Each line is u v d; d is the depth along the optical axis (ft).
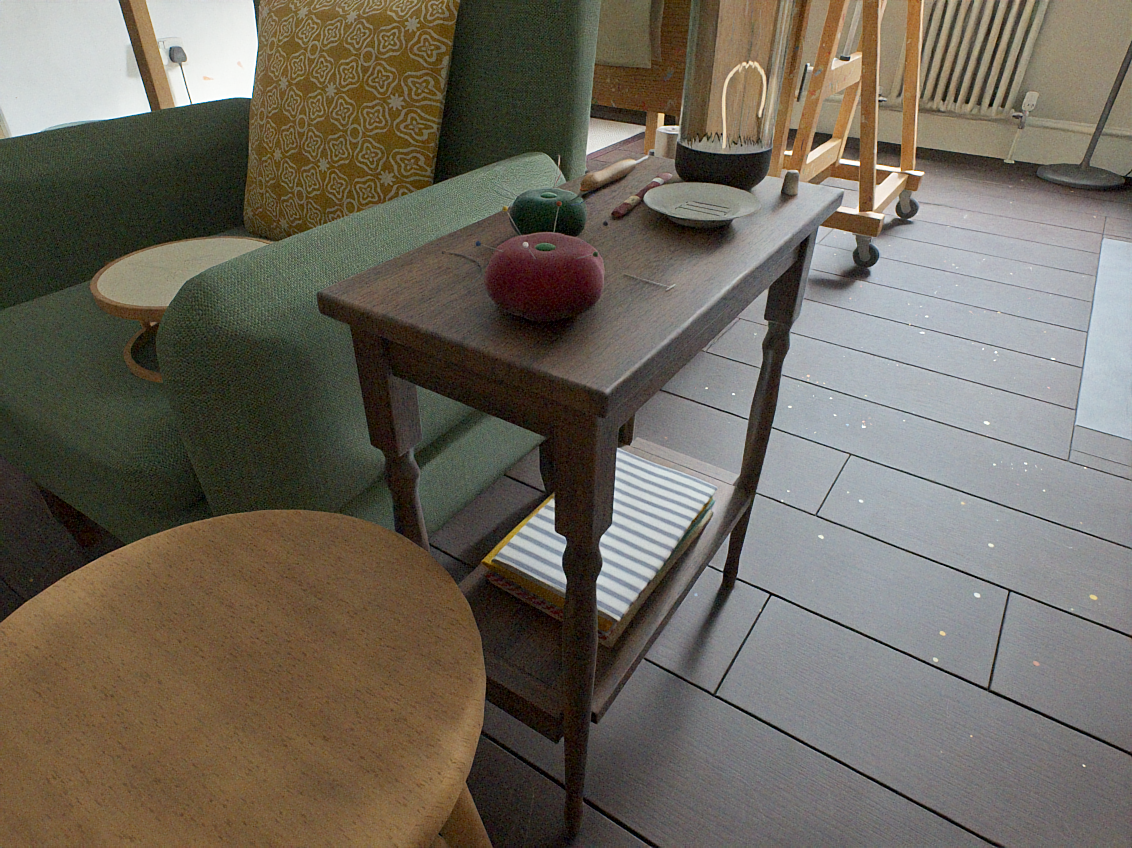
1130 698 3.130
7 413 2.567
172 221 3.530
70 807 1.188
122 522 2.764
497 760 2.873
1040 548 3.877
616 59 4.718
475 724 1.325
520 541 2.716
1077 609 3.533
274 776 1.234
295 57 3.068
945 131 10.597
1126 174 9.511
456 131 3.151
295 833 1.156
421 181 3.018
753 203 2.252
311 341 2.072
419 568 1.623
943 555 3.828
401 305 1.747
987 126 10.285
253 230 3.564
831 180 9.392
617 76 5.068
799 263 2.605
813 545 3.882
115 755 1.264
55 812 1.181
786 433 4.732
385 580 1.597
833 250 7.383
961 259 7.217
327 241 2.155
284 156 3.170
